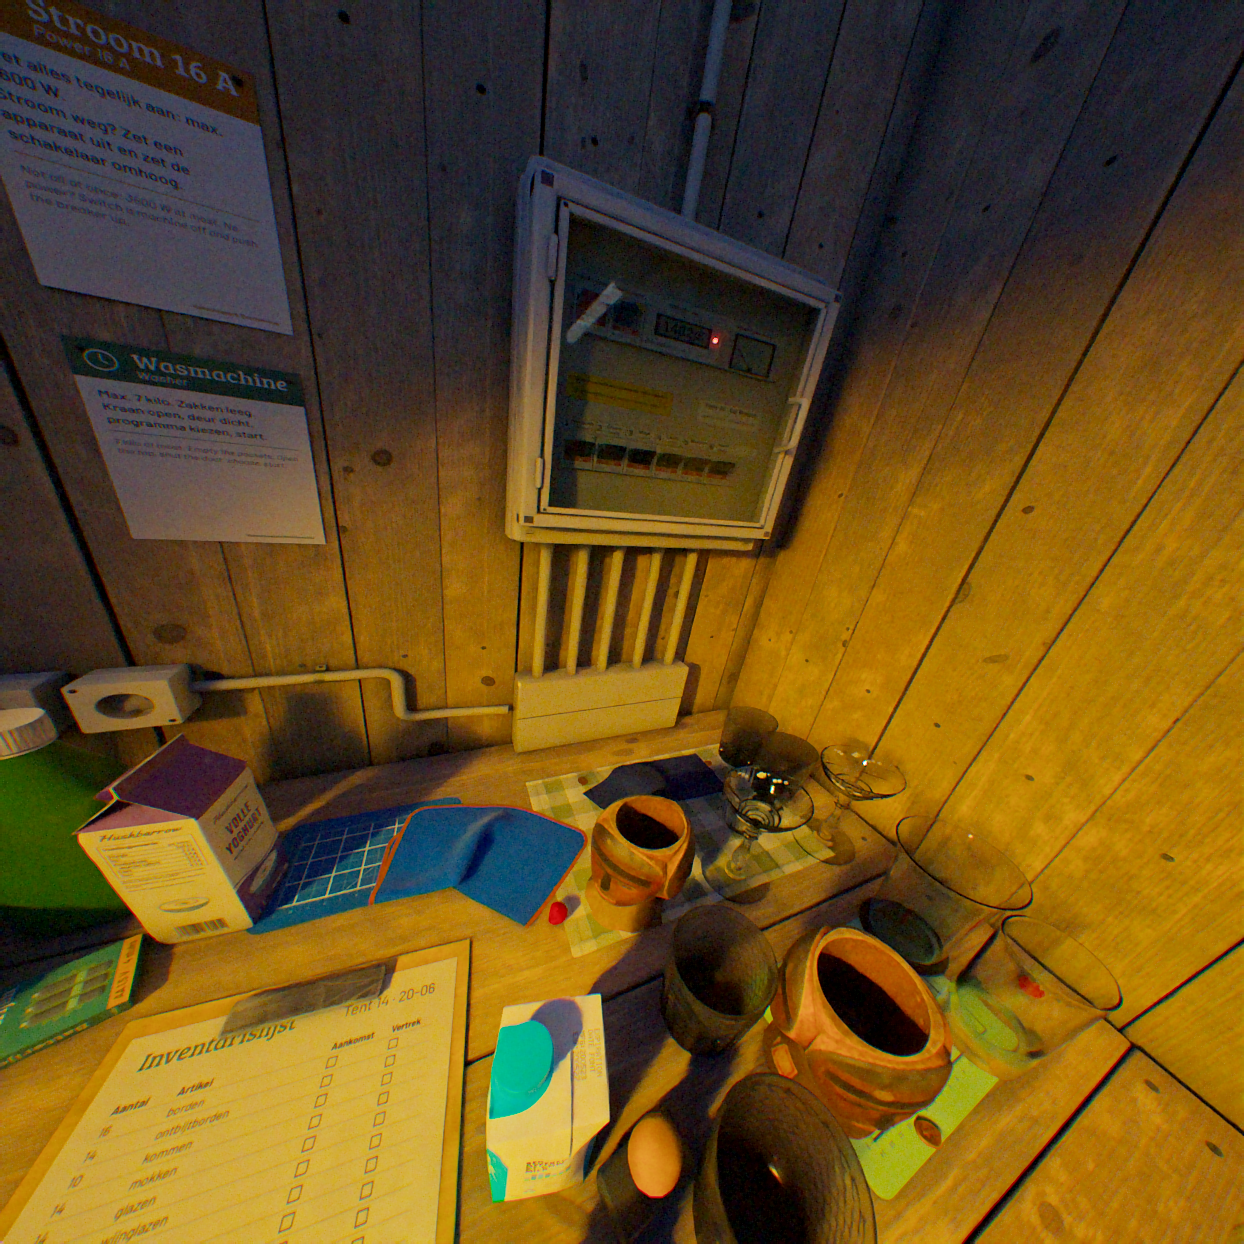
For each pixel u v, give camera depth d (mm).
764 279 411
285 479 411
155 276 324
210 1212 228
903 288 511
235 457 390
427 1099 276
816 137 460
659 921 404
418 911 396
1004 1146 284
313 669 504
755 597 745
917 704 511
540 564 532
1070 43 372
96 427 347
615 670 656
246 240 335
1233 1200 270
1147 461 339
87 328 324
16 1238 215
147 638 427
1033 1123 296
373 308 382
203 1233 221
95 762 330
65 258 304
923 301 490
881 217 527
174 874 319
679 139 414
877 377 545
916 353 499
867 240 534
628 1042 318
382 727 573
